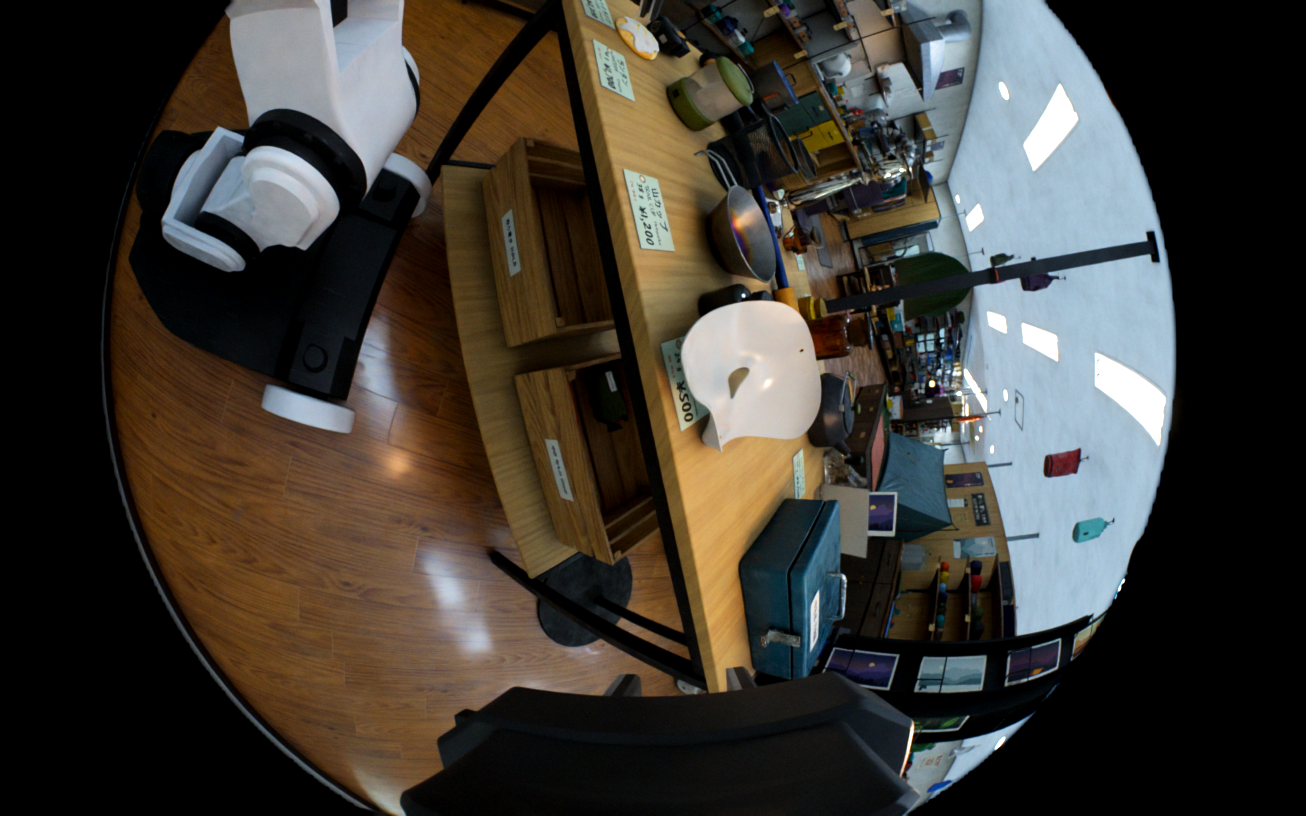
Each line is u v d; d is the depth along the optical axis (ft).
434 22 2.612
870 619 5.824
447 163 2.214
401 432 2.349
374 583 1.900
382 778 0.940
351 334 1.699
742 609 1.185
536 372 2.174
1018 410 9.942
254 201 0.575
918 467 11.296
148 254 0.587
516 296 2.200
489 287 2.362
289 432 1.701
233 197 0.747
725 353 1.071
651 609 3.937
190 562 0.737
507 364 2.397
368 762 0.989
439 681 1.960
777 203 1.812
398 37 0.585
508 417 2.345
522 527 2.265
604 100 0.984
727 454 1.201
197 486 1.024
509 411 2.357
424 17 2.507
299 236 0.772
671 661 1.329
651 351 0.989
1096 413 3.453
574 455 2.053
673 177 1.199
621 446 3.012
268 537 1.389
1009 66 3.443
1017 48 2.583
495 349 2.344
